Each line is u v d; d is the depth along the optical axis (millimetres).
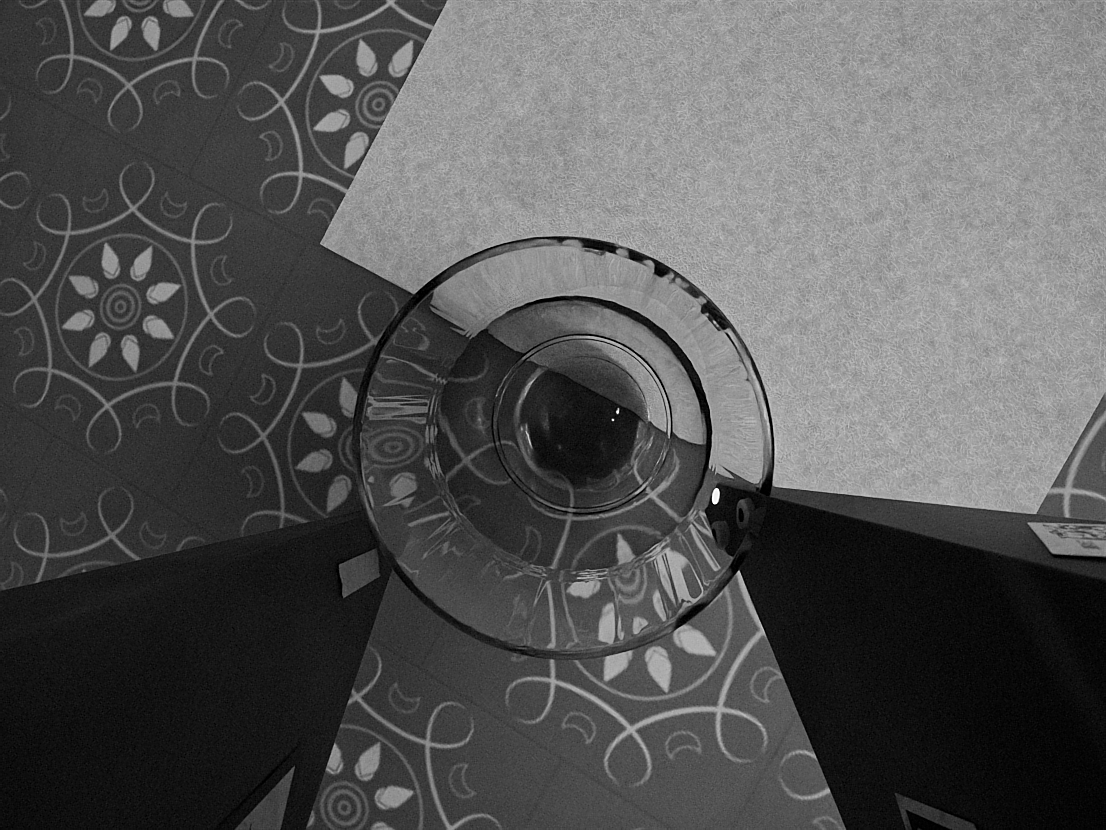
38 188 206
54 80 207
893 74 165
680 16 174
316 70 194
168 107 201
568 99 177
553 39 179
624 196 174
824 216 166
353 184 186
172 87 201
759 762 165
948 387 159
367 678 182
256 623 65
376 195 184
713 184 170
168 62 201
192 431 194
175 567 58
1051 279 157
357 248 185
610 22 177
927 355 160
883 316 162
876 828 60
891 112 164
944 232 161
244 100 197
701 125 171
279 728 68
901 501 69
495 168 179
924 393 160
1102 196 156
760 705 166
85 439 199
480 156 180
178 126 200
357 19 192
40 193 206
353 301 188
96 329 201
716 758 167
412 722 180
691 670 169
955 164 161
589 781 172
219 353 194
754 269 168
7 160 209
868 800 61
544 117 178
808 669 75
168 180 199
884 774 57
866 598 58
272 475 189
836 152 166
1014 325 158
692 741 168
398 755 180
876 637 57
